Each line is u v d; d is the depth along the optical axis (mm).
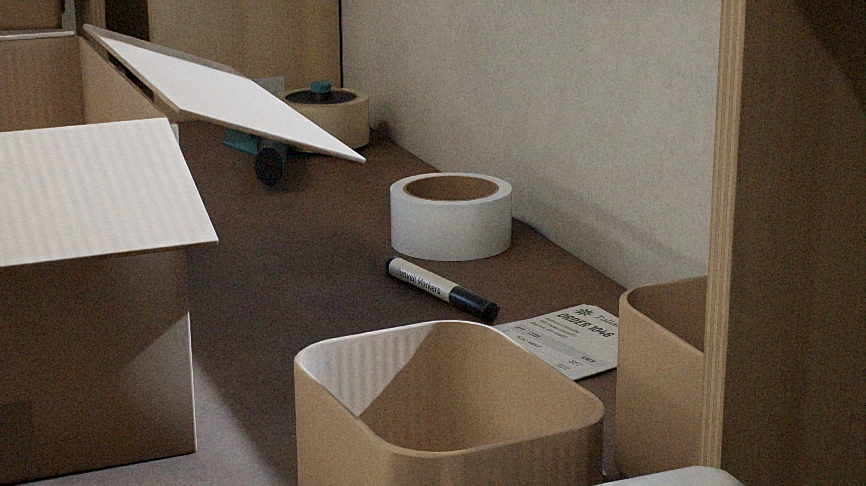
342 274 1228
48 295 854
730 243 640
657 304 885
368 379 816
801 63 627
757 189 636
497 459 680
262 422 956
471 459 673
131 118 965
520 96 1348
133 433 896
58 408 875
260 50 1754
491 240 1265
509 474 685
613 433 937
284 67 1770
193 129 1708
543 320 1115
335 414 725
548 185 1316
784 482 686
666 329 812
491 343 816
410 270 1194
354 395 815
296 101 1605
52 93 1128
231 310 1150
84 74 1119
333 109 1572
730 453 670
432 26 1522
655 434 832
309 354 790
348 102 1590
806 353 670
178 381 898
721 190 641
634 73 1153
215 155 1596
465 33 1446
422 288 1180
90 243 754
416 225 1257
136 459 902
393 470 677
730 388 660
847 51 633
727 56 625
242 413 970
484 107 1425
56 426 877
